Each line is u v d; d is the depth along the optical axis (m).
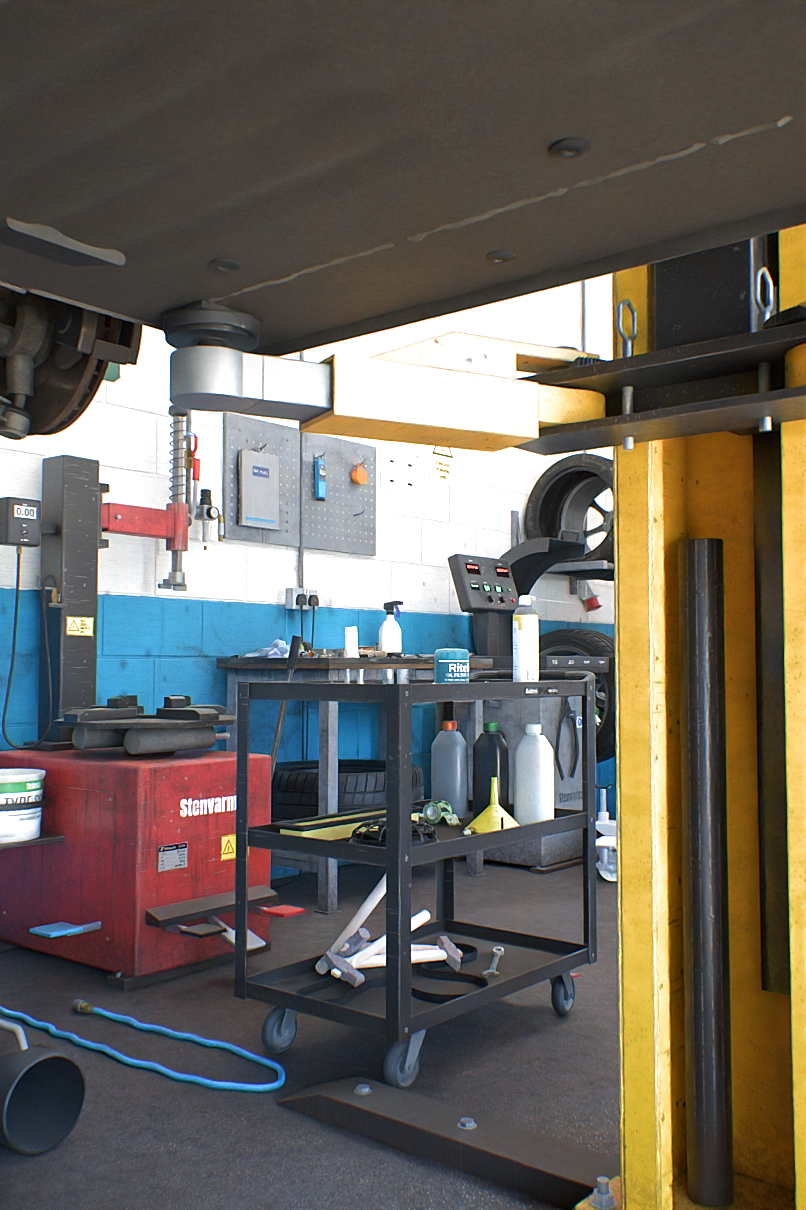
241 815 2.507
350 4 0.745
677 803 1.803
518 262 1.217
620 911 1.649
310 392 1.412
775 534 1.746
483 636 5.138
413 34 0.780
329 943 3.488
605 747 5.104
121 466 4.003
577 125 0.910
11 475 3.664
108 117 0.899
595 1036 2.623
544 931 3.648
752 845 1.773
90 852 3.133
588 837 2.780
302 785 4.044
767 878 1.733
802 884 1.480
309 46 0.795
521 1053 2.507
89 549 3.676
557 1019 2.747
